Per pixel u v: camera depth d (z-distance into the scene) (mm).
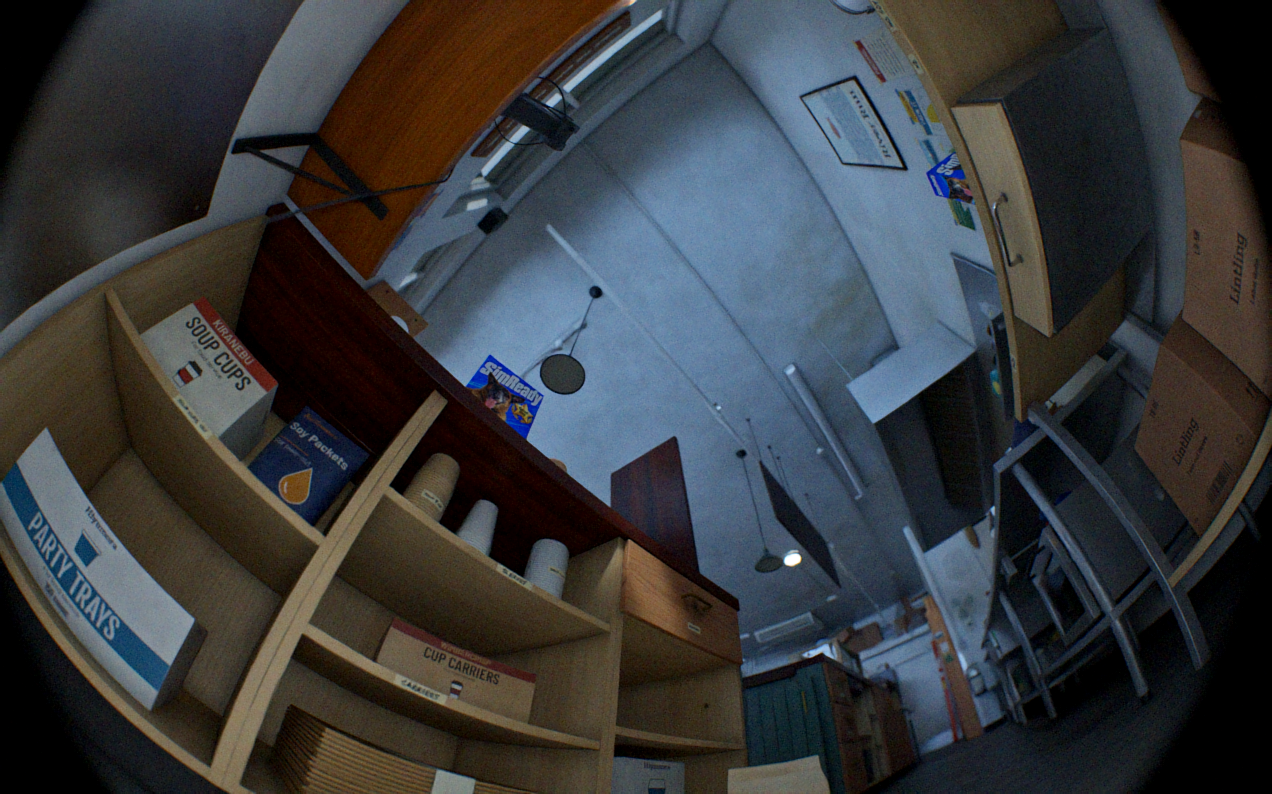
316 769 210
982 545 3323
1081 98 213
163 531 411
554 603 671
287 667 506
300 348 711
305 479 496
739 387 3806
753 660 7948
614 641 717
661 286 3317
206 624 401
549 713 637
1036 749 379
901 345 3304
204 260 426
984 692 2328
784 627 6508
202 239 393
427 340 3721
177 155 232
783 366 3652
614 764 614
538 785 491
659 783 610
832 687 1414
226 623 445
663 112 2546
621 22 1048
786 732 1312
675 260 3186
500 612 716
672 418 4052
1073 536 504
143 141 155
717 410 3593
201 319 403
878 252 2491
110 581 131
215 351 413
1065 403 731
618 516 969
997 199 408
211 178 333
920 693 4368
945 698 3565
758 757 1283
